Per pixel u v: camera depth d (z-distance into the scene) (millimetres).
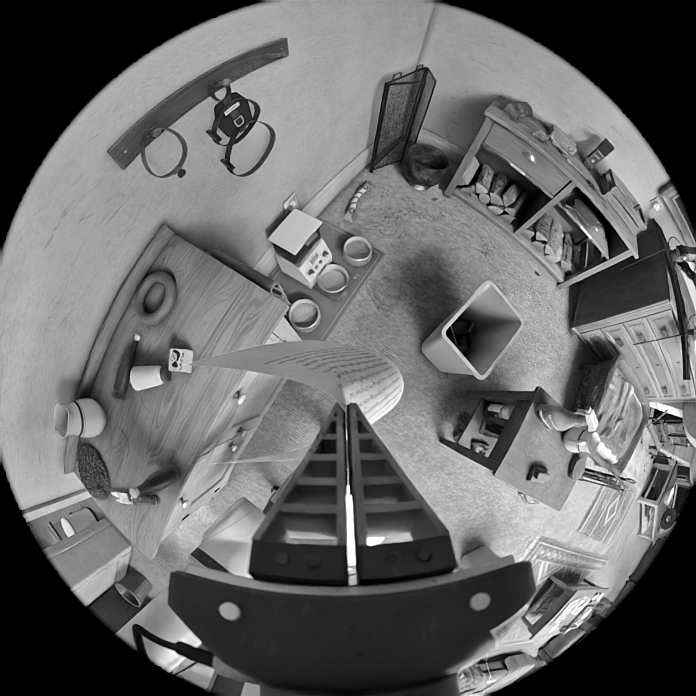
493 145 946
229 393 570
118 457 527
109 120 180
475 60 643
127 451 532
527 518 1348
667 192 367
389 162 1552
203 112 389
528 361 1454
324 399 1369
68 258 311
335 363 192
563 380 1460
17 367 229
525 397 871
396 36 528
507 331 1112
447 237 1505
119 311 550
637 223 666
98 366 543
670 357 717
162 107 267
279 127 678
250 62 326
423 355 1419
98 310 492
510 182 1367
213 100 378
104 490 489
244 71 345
